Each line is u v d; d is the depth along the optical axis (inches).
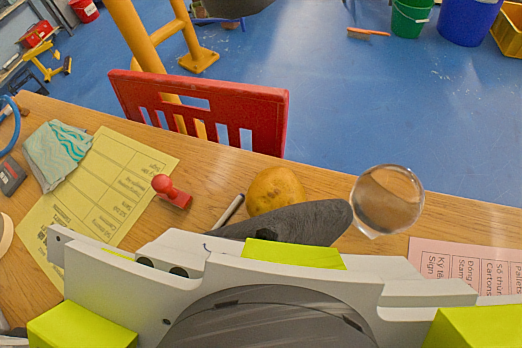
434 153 29.16
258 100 14.75
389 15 53.67
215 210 12.93
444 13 38.61
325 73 50.50
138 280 2.43
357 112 41.20
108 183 16.81
